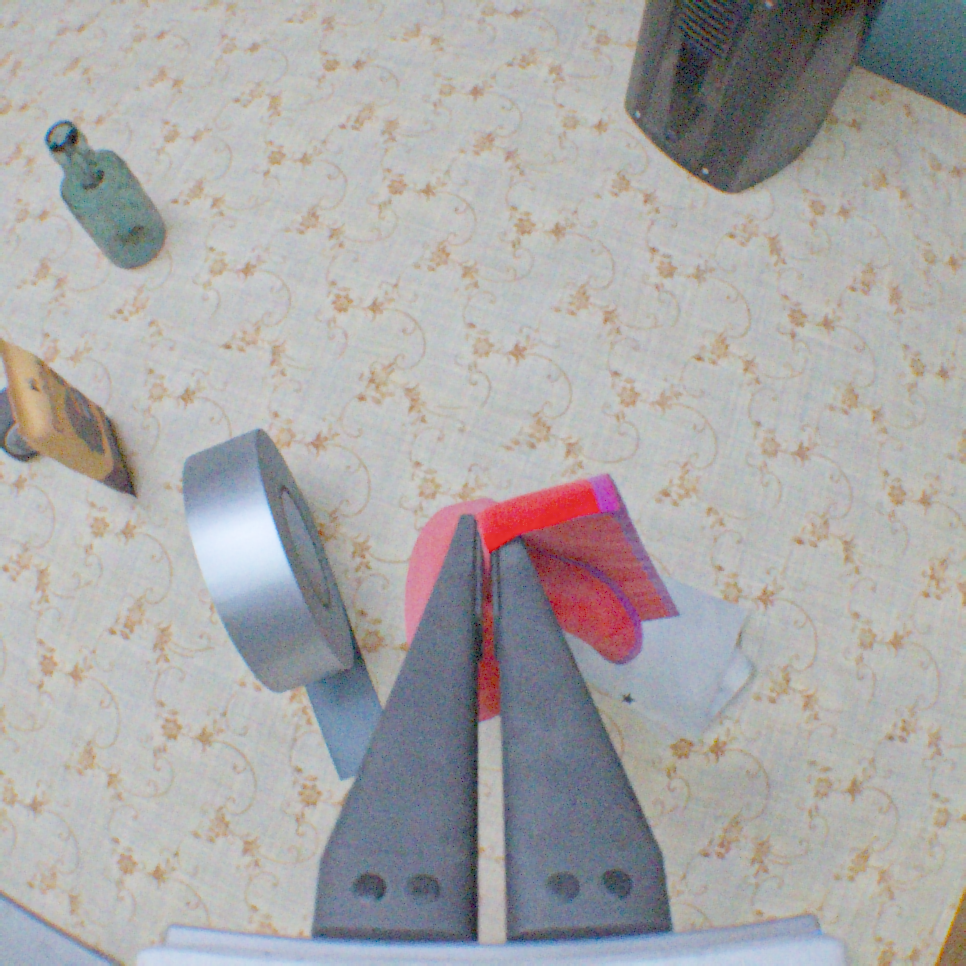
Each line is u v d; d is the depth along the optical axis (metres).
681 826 0.532
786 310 0.629
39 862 0.527
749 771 0.540
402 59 0.701
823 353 0.619
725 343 0.622
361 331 0.629
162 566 0.586
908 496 0.588
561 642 0.140
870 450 0.598
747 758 0.542
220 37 0.719
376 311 0.633
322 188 0.665
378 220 0.655
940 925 0.498
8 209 0.675
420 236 0.650
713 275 0.637
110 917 0.517
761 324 0.626
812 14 0.435
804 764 0.539
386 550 0.586
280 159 0.674
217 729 0.555
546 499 0.166
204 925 0.517
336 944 0.098
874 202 0.656
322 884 0.102
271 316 0.635
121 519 0.595
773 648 0.562
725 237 0.646
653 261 0.641
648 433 0.604
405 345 0.626
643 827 0.109
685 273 0.638
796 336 0.623
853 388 0.611
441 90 0.690
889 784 0.532
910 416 0.604
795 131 0.592
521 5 0.718
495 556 0.161
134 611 0.577
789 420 0.605
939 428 0.601
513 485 0.596
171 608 0.578
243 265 0.647
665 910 0.097
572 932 0.097
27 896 0.519
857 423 0.603
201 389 0.620
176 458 0.607
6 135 0.700
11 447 0.568
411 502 0.595
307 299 0.638
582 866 0.103
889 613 0.565
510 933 0.097
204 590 0.581
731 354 0.619
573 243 0.646
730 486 0.593
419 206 0.657
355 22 0.717
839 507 0.587
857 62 0.821
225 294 0.641
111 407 0.619
